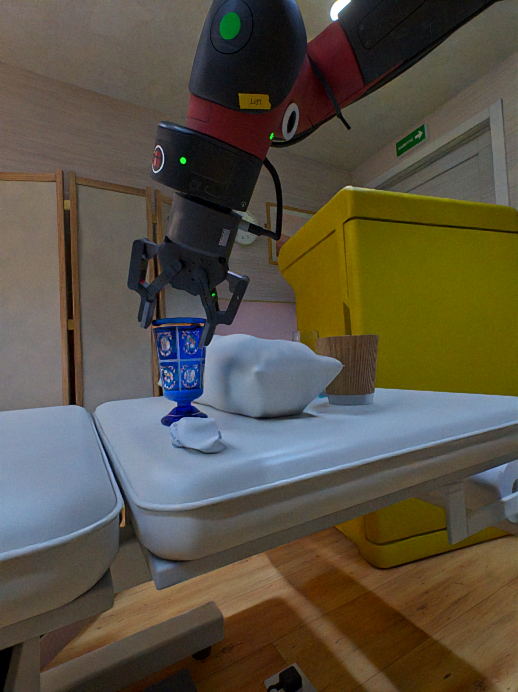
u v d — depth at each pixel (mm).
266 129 314
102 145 1959
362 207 1163
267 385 400
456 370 1238
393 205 1204
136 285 397
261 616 927
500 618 883
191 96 308
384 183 2626
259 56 276
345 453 328
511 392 1313
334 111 416
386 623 882
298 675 715
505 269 1352
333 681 733
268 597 999
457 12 341
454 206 1294
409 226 1220
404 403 530
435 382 1204
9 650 452
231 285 395
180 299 1990
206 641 798
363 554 1154
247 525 269
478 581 1025
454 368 1235
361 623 886
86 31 1611
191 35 1653
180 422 320
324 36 382
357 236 1150
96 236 1741
